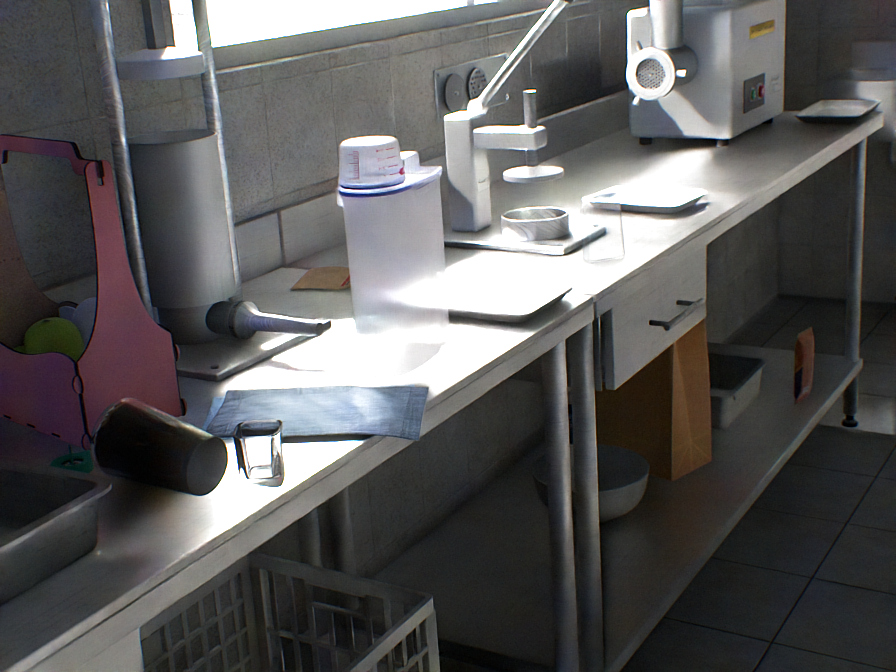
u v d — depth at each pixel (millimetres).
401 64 2553
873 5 4488
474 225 2349
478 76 2790
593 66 3324
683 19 3068
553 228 2263
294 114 2275
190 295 1774
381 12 5524
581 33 3243
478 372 1664
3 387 1585
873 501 3236
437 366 1683
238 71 2135
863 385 4015
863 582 2856
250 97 2168
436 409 1580
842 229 4767
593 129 3320
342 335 1844
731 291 4481
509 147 2270
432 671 1907
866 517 3155
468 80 2761
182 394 1646
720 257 4343
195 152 1729
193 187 1738
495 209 2608
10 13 1732
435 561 2652
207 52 1808
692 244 2306
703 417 2996
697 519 2757
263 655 2114
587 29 3271
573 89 3237
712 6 3079
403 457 2709
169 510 1307
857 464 3454
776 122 3418
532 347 1793
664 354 2875
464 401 1640
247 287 2142
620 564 2587
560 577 2066
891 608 2745
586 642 2202
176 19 2305
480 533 2761
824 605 2773
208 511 1297
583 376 2051
